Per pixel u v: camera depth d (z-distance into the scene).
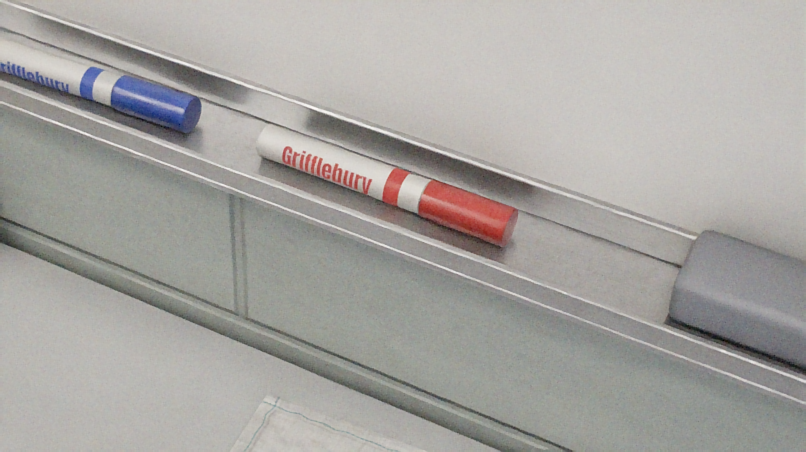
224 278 0.835
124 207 0.841
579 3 0.576
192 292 0.860
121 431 0.801
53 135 0.833
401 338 0.789
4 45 0.721
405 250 0.632
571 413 0.758
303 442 0.797
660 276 0.625
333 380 0.844
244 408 0.816
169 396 0.822
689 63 0.568
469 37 0.614
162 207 0.823
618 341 0.708
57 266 0.903
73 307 0.875
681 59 0.568
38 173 0.863
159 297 0.880
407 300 0.767
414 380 0.806
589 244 0.640
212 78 0.703
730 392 0.691
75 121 0.692
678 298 0.580
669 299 0.614
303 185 0.667
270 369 0.839
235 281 0.832
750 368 0.574
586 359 0.727
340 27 0.647
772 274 0.579
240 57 0.691
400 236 0.628
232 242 0.811
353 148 0.685
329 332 0.818
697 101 0.577
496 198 0.658
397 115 0.663
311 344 0.833
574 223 0.644
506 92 0.623
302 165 0.664
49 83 0.712
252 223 0.792
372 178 0.649
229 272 0.830
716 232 0.599
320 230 0.767
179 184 0.803
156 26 0.706
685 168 0.600
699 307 0.577
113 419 0.808
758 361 0.572
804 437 0.685
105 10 0.718
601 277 0.624
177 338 0.857
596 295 0.615
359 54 0.651
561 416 0.763
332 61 0.662
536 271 0.626
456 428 0.814
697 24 0.555
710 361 0.582
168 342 0.854
